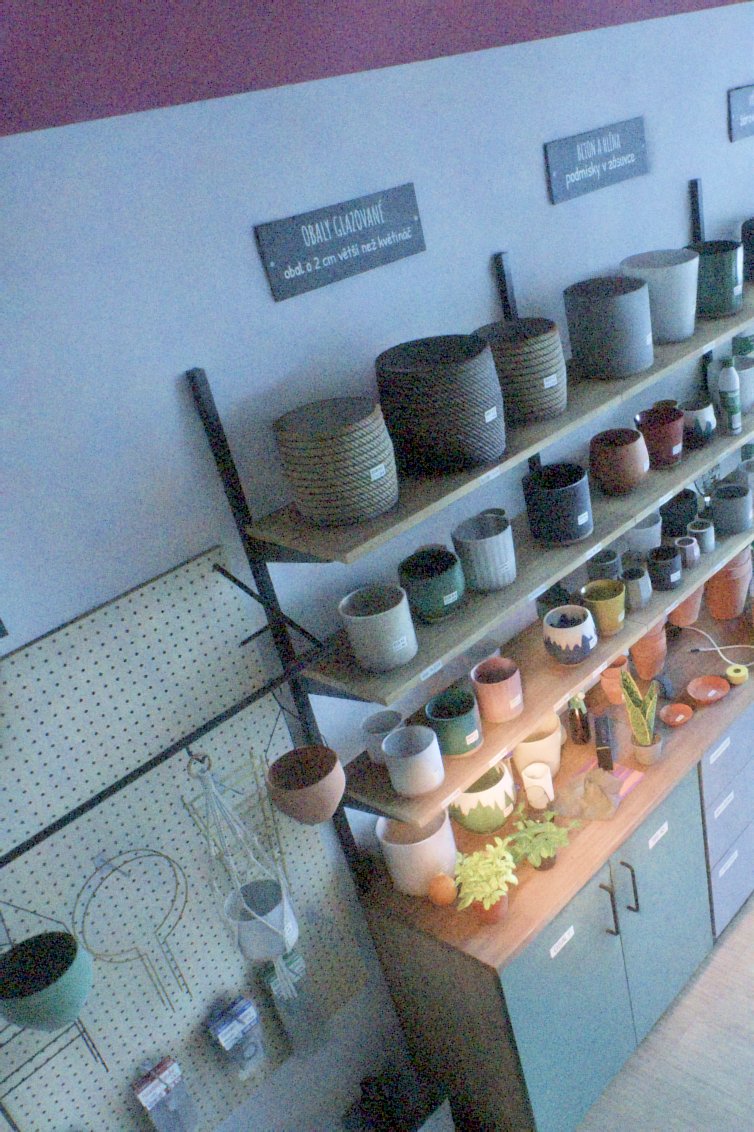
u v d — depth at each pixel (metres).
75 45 1.303
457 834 2.775
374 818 2.632
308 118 2.038
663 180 3.004
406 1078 2.762
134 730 2.007
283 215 2.042
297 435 1.941
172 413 1.948
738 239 3.400
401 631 2.166
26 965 1.708
